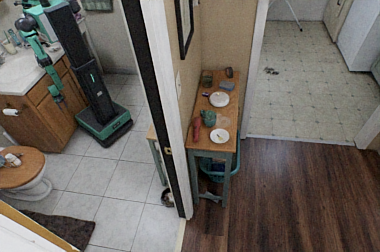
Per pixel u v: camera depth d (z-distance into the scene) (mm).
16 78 2117
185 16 1074
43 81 1981
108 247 1758
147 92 914
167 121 1006
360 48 2679
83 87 1954
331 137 2279
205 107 1531
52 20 1553
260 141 2313
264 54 3336
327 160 2112
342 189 1920
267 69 3093
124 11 686
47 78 2021
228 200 1935
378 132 1968
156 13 680
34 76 1902
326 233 1708
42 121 2030
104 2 2489
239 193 1968
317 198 1886
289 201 1888
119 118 2334
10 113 1853
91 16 2720
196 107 1537
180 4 963
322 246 1653
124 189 2074
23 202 2062
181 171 1322
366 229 1707
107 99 2179
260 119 2508
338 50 3267
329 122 2408
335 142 2233
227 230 1776
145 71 839
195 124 1390
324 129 2352
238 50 1655
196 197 1837
